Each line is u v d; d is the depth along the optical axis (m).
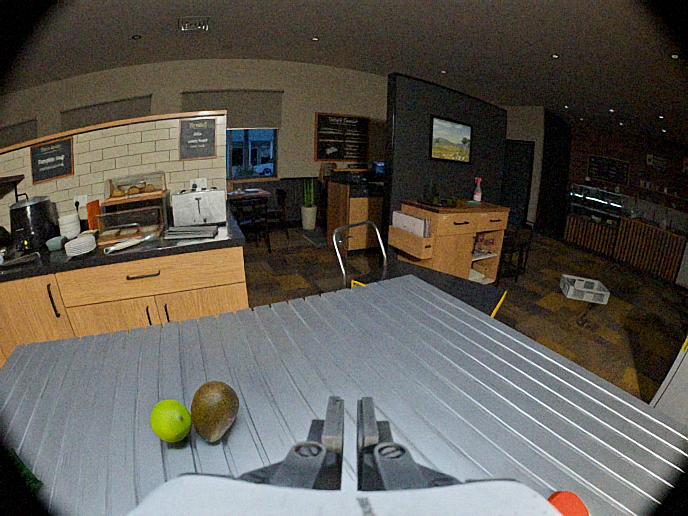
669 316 2.072
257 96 4.145
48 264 0.822
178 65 3.356
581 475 0.254
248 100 4.100
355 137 5.174
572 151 6.269
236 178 4.597
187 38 2.624
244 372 0.509
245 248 4.006
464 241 2.444
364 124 5.203
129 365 0.463
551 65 2.839
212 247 1.202
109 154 1.374
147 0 1.502
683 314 2.053
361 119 5.141
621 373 1.446
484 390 0.473
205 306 1.280
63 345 0.458
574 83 3.160
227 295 1.320
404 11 2.336
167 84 3.391
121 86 3.003
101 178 1.392
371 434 0.092
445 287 1.466
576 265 3.814
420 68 4.330
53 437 0.238
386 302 0.811
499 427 0.384
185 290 1.221
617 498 0.191
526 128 5.674
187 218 1.381
